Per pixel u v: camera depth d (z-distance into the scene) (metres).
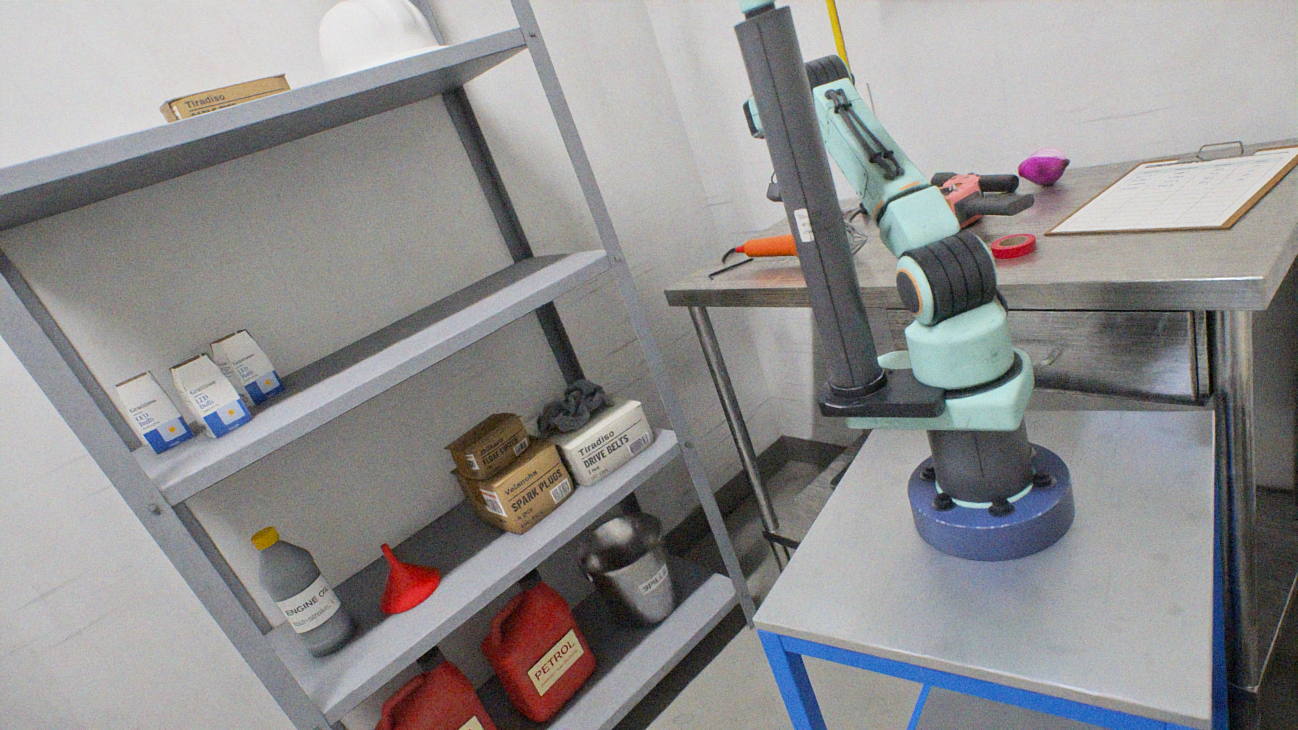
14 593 1.134
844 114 0.760
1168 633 0.595
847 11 1.460
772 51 0.620
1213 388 0.850
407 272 1.499
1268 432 1.280
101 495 1.196
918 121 1.467
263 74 1.301
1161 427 0.831
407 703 1.357
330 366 1.291
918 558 0.775
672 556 1.887
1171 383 0.856
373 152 1.436
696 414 2.063
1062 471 0.754
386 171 1.455
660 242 1.929
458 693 1.368
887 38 1.428
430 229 1.523
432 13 1.450
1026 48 1.257
